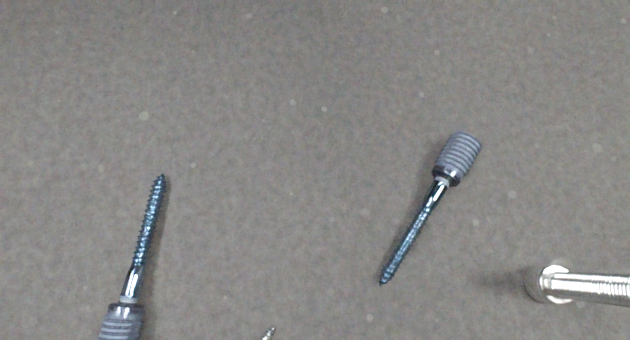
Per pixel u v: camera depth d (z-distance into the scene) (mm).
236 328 161
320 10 205
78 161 175
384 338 164
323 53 198
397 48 202
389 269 165
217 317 162
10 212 167
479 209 182
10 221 166
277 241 172
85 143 177
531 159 190
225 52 194
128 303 150
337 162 183
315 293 167
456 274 173
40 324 157
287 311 164
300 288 167
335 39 201
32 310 158
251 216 174
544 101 199
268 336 158
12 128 177
